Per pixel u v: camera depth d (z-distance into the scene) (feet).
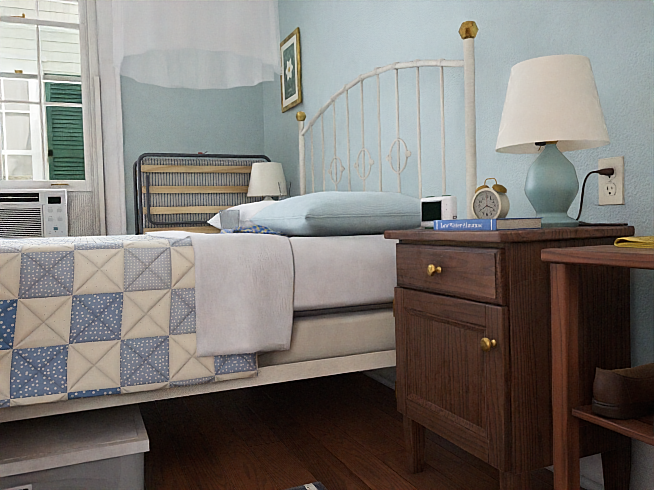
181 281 4.594
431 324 4.578
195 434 6.164
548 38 5.034
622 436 4.209
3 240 7.646
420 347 4.743
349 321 5.283
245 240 4.930
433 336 4.558
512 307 3.779
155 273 4.529
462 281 4.137
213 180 11.228
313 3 9.924
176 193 10.954
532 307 3.847
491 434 3.906
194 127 12.268
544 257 3.515
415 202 5.700
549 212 4.291
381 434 6.013
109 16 11.509
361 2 8.271
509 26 5.479
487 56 5.789
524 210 5.393
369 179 8.263
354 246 5.342
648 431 3.062
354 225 5.451
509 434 3.809
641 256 2.904
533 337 3.855
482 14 5.833
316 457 5.472
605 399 3.269
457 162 6.320
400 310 4.971
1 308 4.078
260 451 5.654
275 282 4.917
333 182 8.729
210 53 7.736
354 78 8.578
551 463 3.942
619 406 3.238
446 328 4.389
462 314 4.153
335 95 8.489
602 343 4.109
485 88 5.837
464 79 5.623
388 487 4.816
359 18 8.349
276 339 4.882
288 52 11.009
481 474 5.013
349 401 7.142
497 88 5.670
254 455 5.576
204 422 6.529
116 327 4.367
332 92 9.337
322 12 9.581
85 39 11.569
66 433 4.825
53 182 11.395
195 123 12.274
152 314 4.483
